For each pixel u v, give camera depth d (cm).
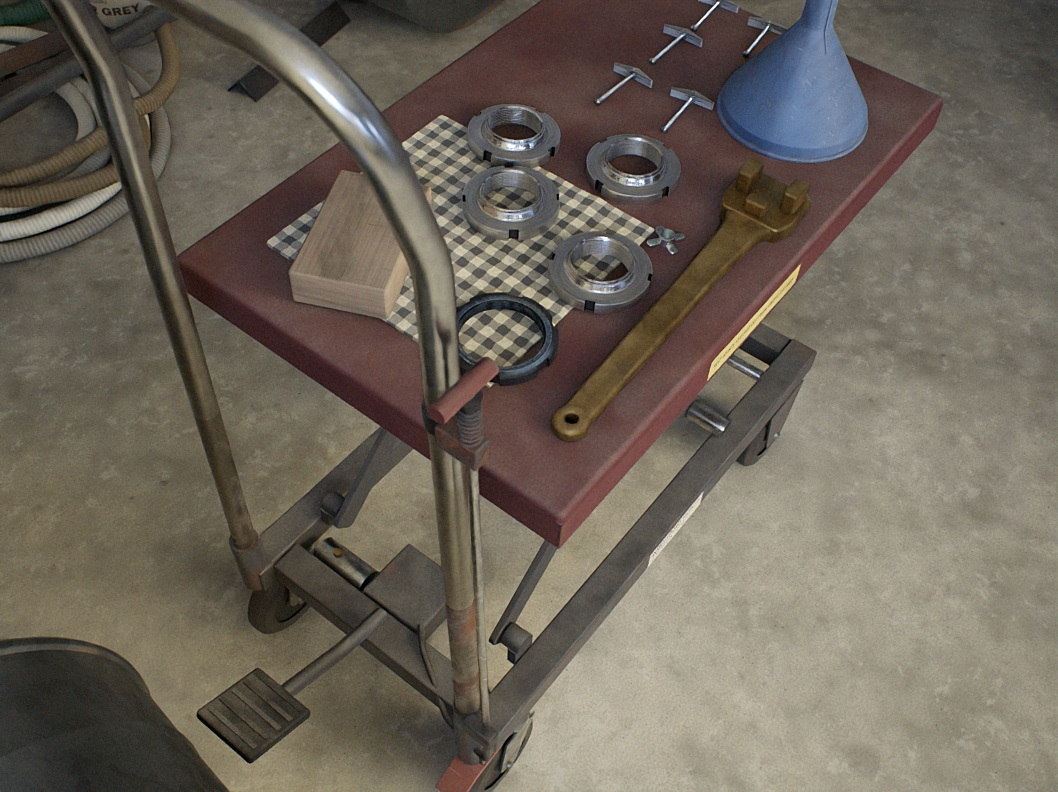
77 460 164.2
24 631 147.2
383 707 142.6
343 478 141.5
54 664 92.3
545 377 95.7
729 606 153.2
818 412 174.7
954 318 188.2
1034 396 178.3
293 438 168.0
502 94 119.5
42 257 189.3
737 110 115.5
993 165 213.2
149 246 88.7
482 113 115.1
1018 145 217.2
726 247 104.4
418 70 225.1
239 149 208.2
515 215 105.0
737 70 119.1
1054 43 238.9
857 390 177.7
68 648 95.9
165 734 96.7
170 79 203.5
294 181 109.9
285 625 146.4
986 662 149.5
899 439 172.0
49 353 176.4
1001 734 143.3
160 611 149.7
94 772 84.3
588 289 99.9
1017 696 146.6
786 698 145.3
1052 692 147.1
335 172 110.9
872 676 147.6
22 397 170.9
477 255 103.9
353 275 96.5
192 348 99.4
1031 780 139.8
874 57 233.4
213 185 201.9
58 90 210.1
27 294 184.0
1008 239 200.6
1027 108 224.6
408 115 116.8
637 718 142.9
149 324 180.9
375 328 98.4
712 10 129.7
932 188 208.5
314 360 97.5
